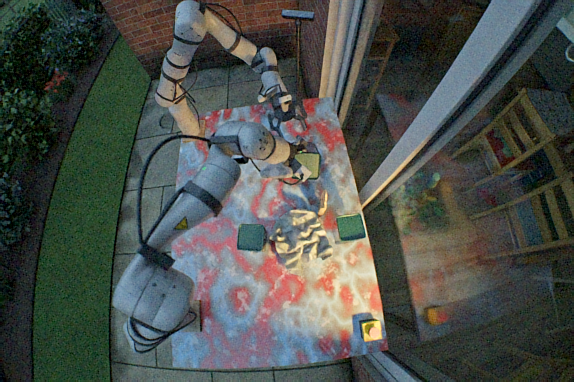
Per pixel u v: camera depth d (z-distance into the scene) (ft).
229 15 6.171
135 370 4.251
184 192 1.136
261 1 5.867
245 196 3.271
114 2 4.937
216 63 7.852
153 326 0.853
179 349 2.492
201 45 7.036
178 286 0.921
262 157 1.444
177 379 4.199
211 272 2.873
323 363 4.275
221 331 2.578
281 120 2.524
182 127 3.436
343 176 3.315
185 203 1.056
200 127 3.724
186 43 1.838
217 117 3.887
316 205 3.163
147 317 0.824
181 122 3.301
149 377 4.197
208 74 7.862
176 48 1.903
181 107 3.096
